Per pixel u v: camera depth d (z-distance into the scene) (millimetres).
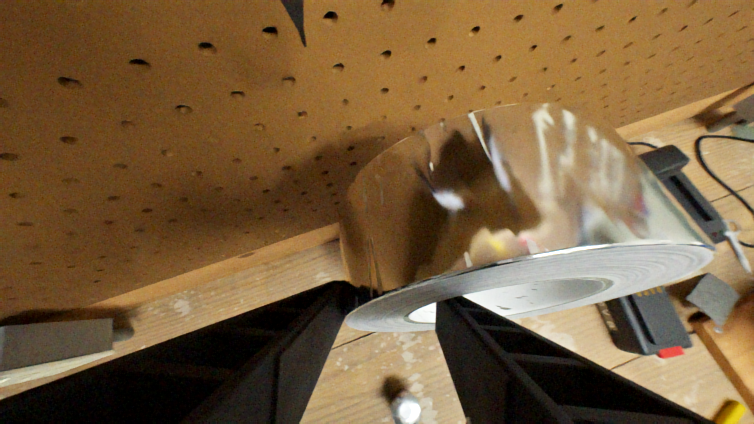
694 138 517
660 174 430
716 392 372
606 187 68
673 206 71
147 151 141
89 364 392
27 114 104
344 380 382
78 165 134
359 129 187
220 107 132
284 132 164
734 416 352
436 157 83
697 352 389
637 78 268
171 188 176
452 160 79
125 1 84
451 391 376
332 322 89
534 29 156
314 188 246
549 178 69
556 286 129
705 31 228
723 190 478
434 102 188
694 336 397
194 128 138
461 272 64
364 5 110
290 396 52
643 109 367
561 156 73
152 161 149
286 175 209
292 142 175
